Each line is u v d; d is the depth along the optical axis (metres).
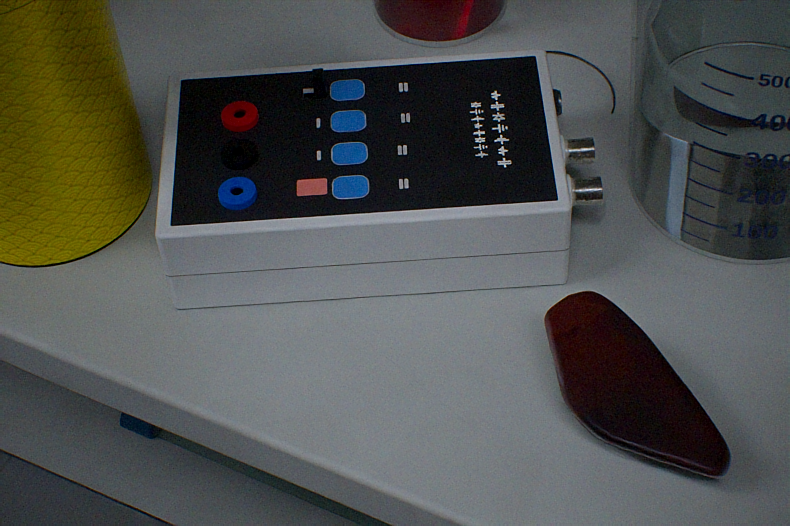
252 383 0.513
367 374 0.513
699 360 0.510
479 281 0.530
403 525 0.495
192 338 0.527
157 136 0.595
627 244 0.545
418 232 0.508
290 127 0.535
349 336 0.524
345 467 0.489
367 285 0.529
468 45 0.620
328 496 0.506
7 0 0.461
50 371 0.539
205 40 0.631
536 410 0.500
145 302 0.539
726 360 0.509
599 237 0.548
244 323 0.531
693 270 0.535
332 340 0.523
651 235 0.547
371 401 0.506
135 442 1.208
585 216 0.555
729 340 0.514
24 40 0.474
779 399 0.497
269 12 0.640
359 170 0.519
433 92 0.543
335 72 0.553
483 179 0.514
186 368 0.519
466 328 0.524
